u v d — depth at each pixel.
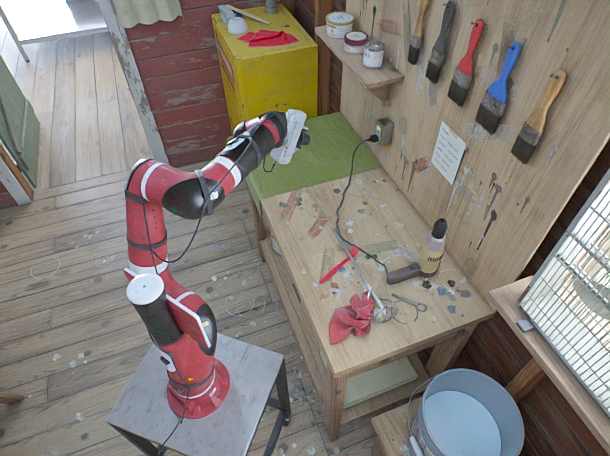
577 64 0.855
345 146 1.953
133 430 1.311
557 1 0.858
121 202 2.993
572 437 1.319
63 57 4.468
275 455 1.896
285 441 1.934
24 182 2.949
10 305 2.432
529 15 0.930
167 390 1.384
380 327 1.332
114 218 2.888
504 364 1.560
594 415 0.909
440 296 1.407
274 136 1.202
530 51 0.953
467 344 1.773
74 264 2.627
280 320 2.353
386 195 1.734
